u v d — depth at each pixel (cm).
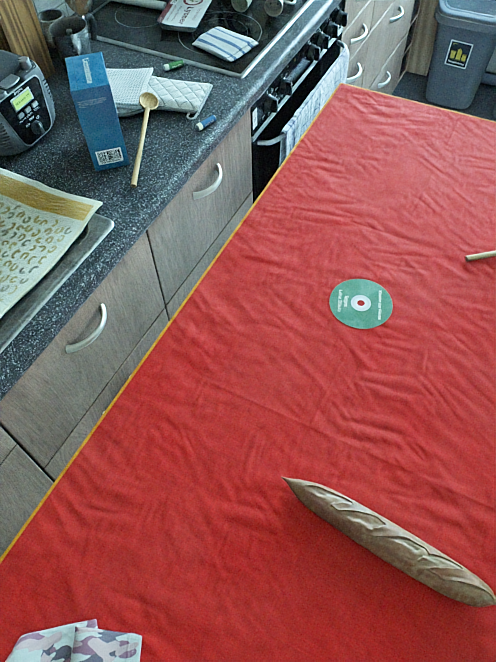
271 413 93.5
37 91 111.5
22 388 92.7
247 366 98.8
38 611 77.5
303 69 152.1
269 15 142.1
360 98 142.7
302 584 78.4
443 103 274.6
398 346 100.2
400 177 125.4
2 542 105.1
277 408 94.0
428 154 129.6
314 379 96.9
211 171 125.3
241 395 95.6
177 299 134.7
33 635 75.1
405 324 102.8
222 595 77.9
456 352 99.1
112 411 94.6
